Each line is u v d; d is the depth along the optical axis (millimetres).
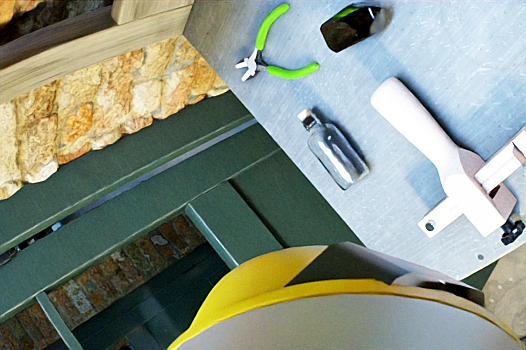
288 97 555
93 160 895
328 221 1128
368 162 513
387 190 512
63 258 807
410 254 528
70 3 542
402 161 480
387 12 412
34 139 717
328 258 68
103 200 3858
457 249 475
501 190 394
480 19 350
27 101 619
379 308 55
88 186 861
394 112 413
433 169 456
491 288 1475
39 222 779
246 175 1102
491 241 439
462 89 394
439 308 56
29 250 782
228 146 1111
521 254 1332
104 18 526
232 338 55
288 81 543
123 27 537
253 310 60
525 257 1324
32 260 775
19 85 470
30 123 691
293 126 572
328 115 524
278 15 498
